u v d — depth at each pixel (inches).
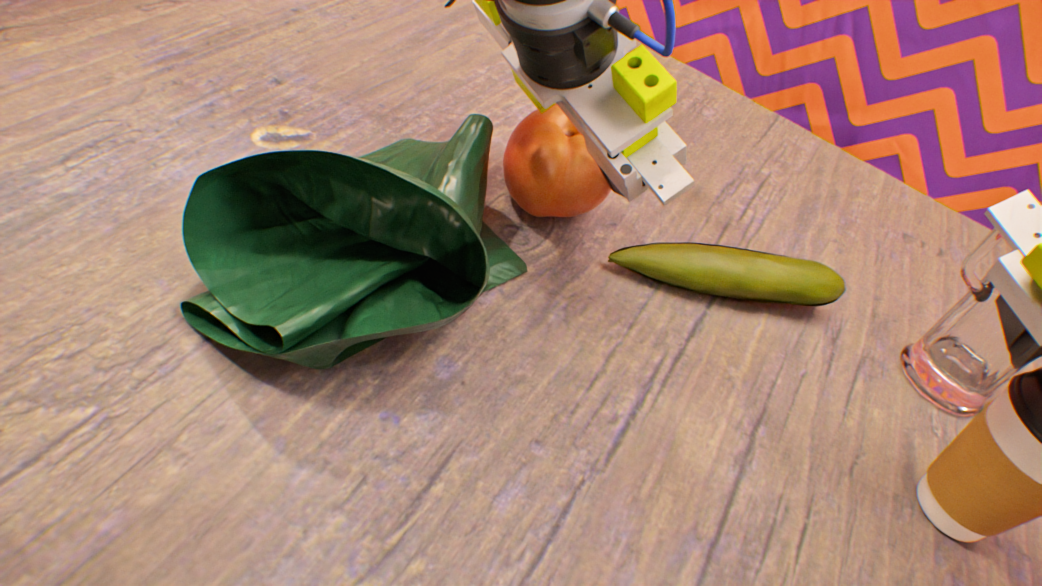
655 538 14.87
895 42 27.07
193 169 17.86
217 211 15.85
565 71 15.43
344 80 22.36
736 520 15.79
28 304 14.10
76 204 16.06
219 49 21.48
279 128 19.89
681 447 16.69
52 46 19.31
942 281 25.30
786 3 27.94
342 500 13.38
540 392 16.50
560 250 20.06
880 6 26.66
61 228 15.51
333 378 15.08
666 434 16.81
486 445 15.13
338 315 16.13
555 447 15.62
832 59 28.30
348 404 14.77
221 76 20.65
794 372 19.65
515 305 18.11
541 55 15.04
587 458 15.68
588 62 14.70
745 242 23.13
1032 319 13.80
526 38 14.50
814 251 24.04
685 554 14.83
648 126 15.43
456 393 15.77
